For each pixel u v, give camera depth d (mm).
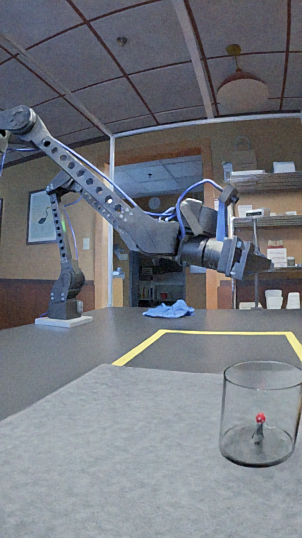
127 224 519
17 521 121
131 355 603
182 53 1599
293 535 96
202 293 4851
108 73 1821
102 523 135
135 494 171
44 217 3055
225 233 490
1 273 3281
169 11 1217
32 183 3179
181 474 197
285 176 1794
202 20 1274
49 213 3032
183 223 505
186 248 508
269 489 159
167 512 149
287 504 134
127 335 815
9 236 3263
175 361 555
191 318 1122
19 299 3142
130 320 1094
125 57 1647
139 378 449
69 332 841
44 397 363
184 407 335
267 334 755
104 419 303
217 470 198
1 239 3316
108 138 2827
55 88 1954
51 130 2653
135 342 728
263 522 122
